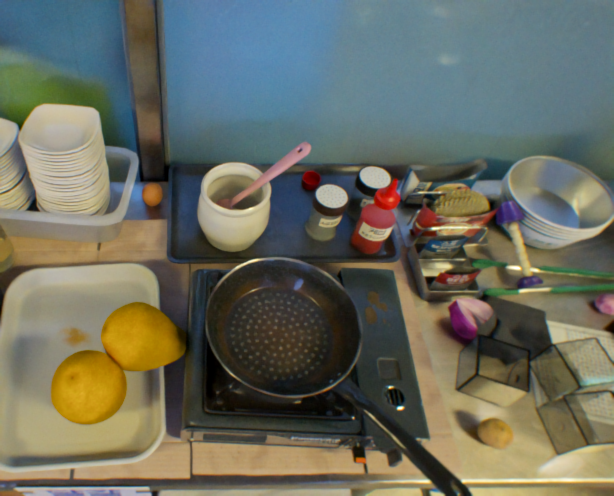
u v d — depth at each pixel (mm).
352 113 2545
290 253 1011
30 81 1208
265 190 942
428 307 951
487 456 797
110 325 761
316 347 765
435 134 2458
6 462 761
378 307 836
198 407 749
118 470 778
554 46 2888
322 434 728
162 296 957
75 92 1242
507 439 768
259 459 788
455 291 930
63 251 1017
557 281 985
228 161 1351
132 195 1110
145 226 1054
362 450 757
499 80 2705
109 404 725
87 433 804
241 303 808
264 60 1101
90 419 722
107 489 774
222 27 1049
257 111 1216
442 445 802
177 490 849
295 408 752
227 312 797
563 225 1024
